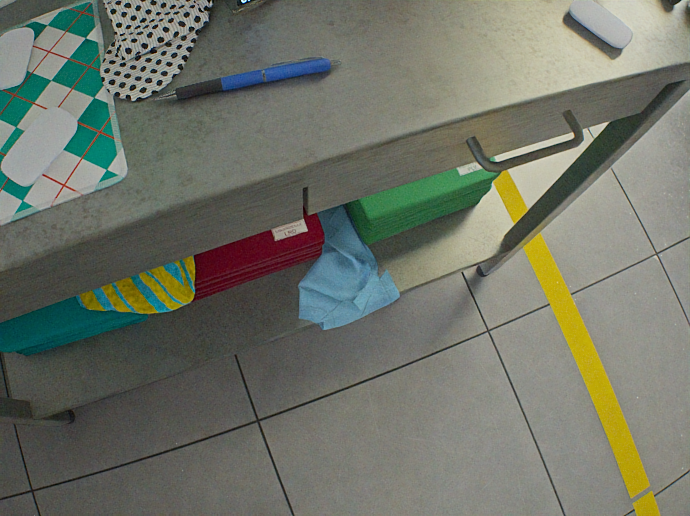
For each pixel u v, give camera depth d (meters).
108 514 1.030
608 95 0.417
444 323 1.238
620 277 1.311
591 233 1.349
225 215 0.435
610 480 1.127
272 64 0.358
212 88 0.351
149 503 1.048
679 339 1.262
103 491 1.046
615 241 1.347
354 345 1.206
